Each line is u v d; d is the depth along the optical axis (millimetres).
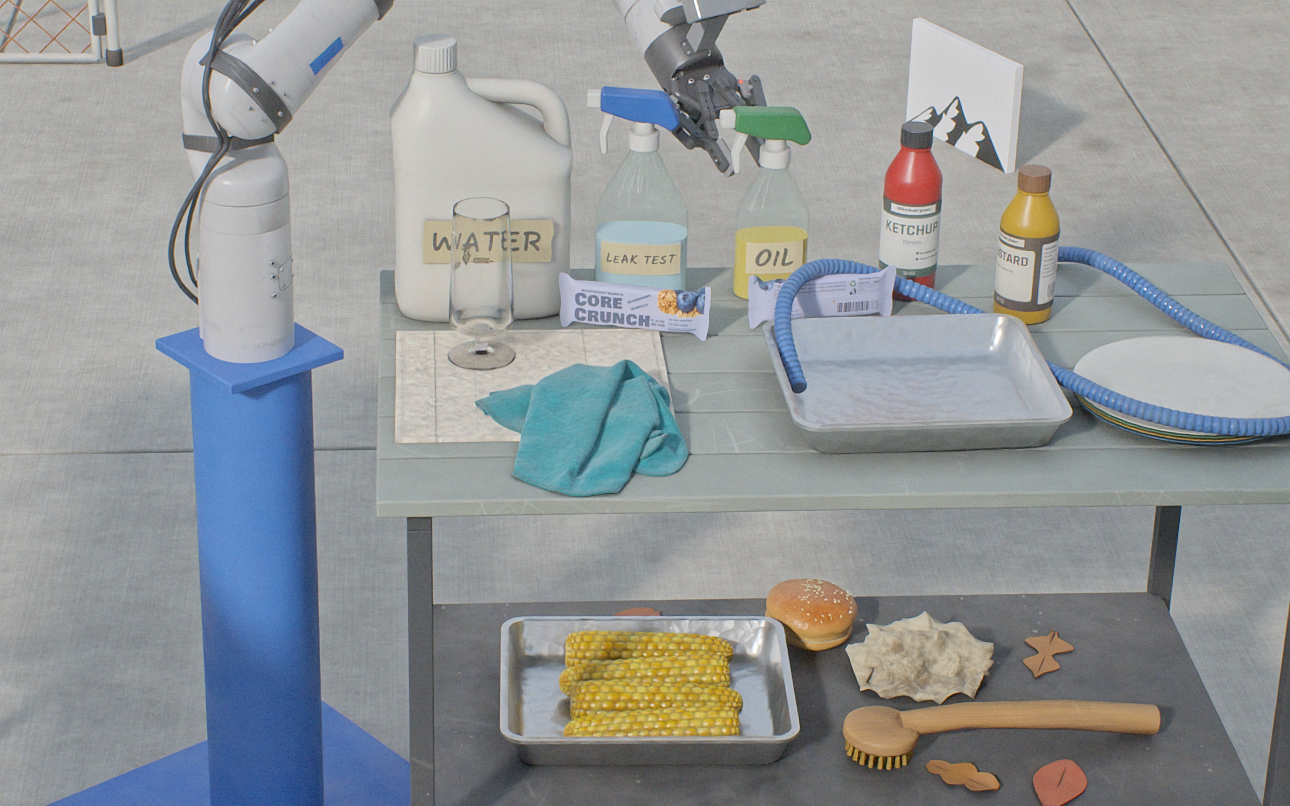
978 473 2745
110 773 3358
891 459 2767
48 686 3525
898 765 3017
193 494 3977
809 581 3264
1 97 5358
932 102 5278
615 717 3012
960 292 3129
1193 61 5698
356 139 5215
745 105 3109
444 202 2961
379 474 2715
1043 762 3038
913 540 3906
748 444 2789
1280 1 6046
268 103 2793
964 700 3144
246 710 3087
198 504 3017
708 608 3309
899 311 3080
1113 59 5700
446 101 2928
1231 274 3189
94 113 5297
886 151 5223
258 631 3043
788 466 2749
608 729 3004
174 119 5281
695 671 3100
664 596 3753
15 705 3485
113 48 5511
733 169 3050
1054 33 5836
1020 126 5353
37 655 3589
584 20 5847
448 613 3286
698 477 2724
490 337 2988
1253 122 5395
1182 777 3020
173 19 5784
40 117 5271
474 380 2895
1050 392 2826
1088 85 5562
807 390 2895
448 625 3262
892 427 2743
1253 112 5443
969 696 3152
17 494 3967
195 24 5761
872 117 5380
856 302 3037
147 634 3639
